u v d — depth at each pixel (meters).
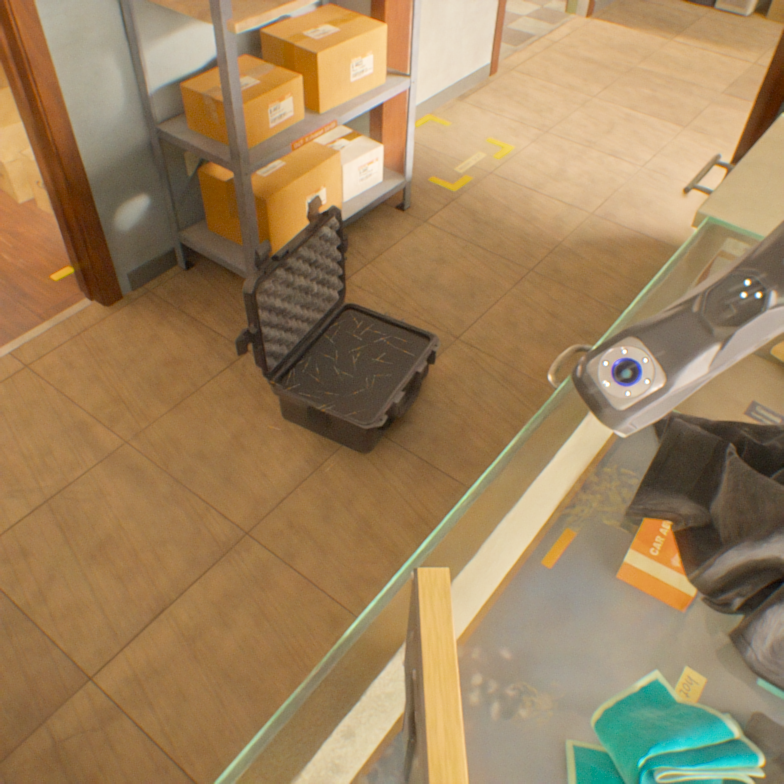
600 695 0.955
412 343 2.087
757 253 0.444
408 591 0.657
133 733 1.462
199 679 1.540
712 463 0.708
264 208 2.188
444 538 0.696
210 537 1.774
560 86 3.542
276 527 1.799
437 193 2.856
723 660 0.992
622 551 1.103
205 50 2.192
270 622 1.631
